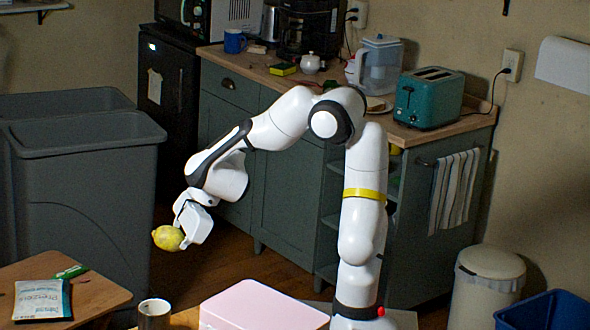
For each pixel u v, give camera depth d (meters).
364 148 2.384
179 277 4.171
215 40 4.493
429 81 3.537
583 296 3.706
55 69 4.751
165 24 4.688
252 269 4.289
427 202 3.657
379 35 3.875
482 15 3.813
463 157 3.674
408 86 3.555
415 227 3.731
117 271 3.436
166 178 4.799
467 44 3.897
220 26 4.485
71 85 4.840
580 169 3.607
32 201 3.173
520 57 3.682
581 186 3.618
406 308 3.878
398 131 3.563
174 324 2.463
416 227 3.736
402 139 3.493
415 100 3.545
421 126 3.562
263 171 4.197
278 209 4.180
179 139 4.641
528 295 3.906
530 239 3.844
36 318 2.541
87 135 3.438
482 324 3.668
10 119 3.316
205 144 4.496
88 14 4.769
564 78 3.429
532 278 3.874
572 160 3.625
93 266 3.377
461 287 3.684
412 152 3.559
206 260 4.331
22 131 3.308
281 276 4.252
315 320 2.081
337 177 3.976
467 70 3.922
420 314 4.052
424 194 3.697
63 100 3.648
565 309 3.746
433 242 3.847
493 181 3.929
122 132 3.495
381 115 3.713
